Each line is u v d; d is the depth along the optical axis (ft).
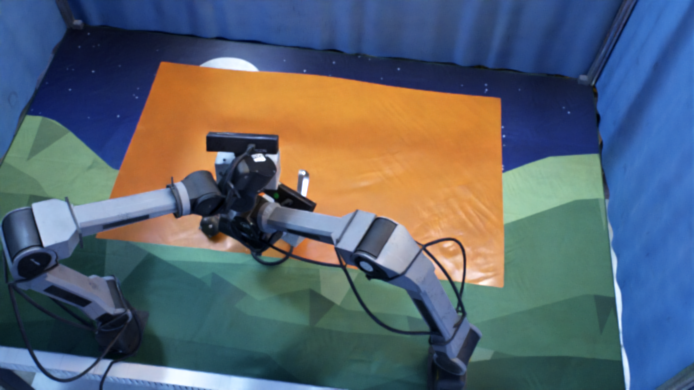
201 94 5.504
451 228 4.889
